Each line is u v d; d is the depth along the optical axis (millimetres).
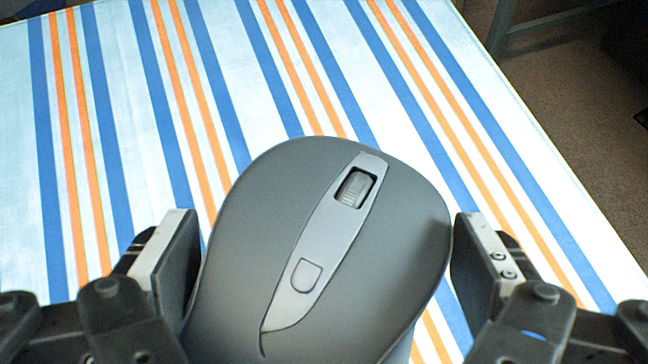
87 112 619
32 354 99
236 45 667
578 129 1645
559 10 1921
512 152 569
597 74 1758
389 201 147
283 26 681
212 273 133
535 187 546
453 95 613
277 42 667
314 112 607
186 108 617
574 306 101
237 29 681
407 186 154
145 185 564
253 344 126
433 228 146
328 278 130
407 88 620
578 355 99
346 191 146
